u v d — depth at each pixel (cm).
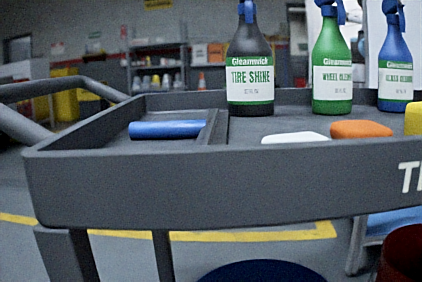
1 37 626.3
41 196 22.1
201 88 569.8
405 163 21.6
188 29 587.4
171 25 588.5
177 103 69.2
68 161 21.4
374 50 99.0
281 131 46.4
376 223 125.5
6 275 123.5
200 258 151.0
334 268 132.3
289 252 150.8
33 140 27.9
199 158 21.4
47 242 23.1
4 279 119.9
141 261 148.4
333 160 21.5
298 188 22.0
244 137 43.6
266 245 159.5
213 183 21.8
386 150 21.4
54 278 24.0
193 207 22.2
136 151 21.6
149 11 585.3
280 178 21.8
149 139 44.9
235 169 21.6
